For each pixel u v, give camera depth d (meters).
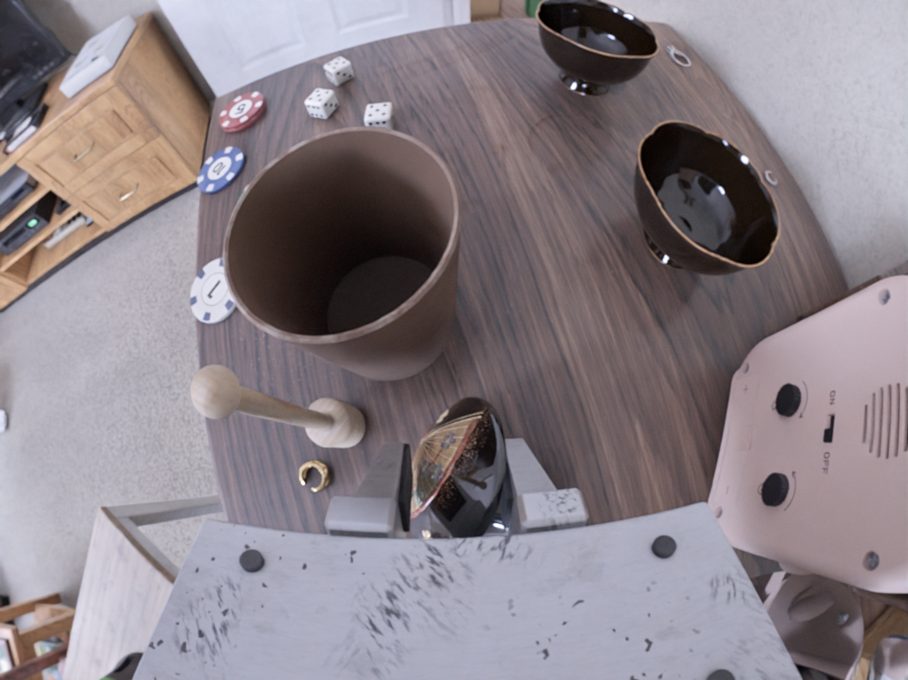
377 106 0.211
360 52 0.251
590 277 0.193
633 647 0.051
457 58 0.243
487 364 0.184
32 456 0.960
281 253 0.139
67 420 0.997
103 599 0.316
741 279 0.190
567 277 0.193
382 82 0.238
